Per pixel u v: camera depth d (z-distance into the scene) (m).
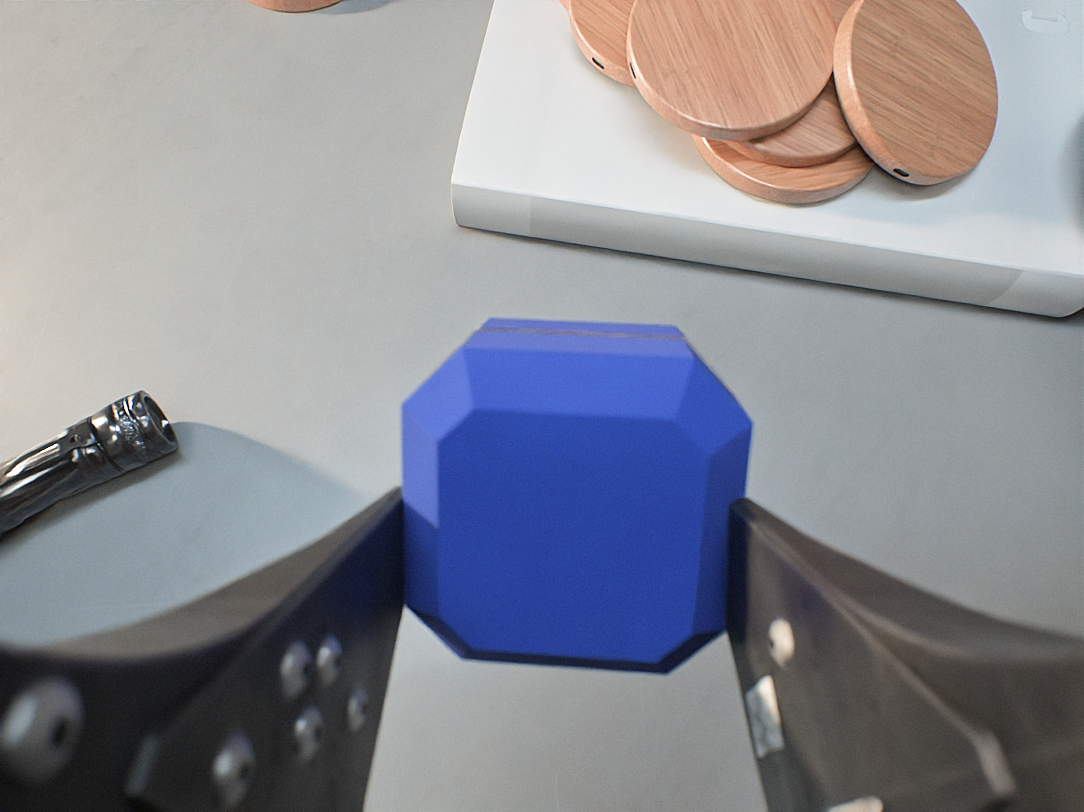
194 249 0.417
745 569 0.124
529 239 0.422
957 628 0.074
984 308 0.410
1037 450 0.383
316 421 0.384
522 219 0.400
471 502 0.129
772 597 0.110
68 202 0.426
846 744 0.086
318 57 0.463
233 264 0.414
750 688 0.125
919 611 0.081
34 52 0.462
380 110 0.450
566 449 0.125
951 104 0.372
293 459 0.377
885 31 0.359
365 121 0.448
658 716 0.339
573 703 0.340
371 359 0.396
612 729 0.337
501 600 0.133
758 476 0.377
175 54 0.463
